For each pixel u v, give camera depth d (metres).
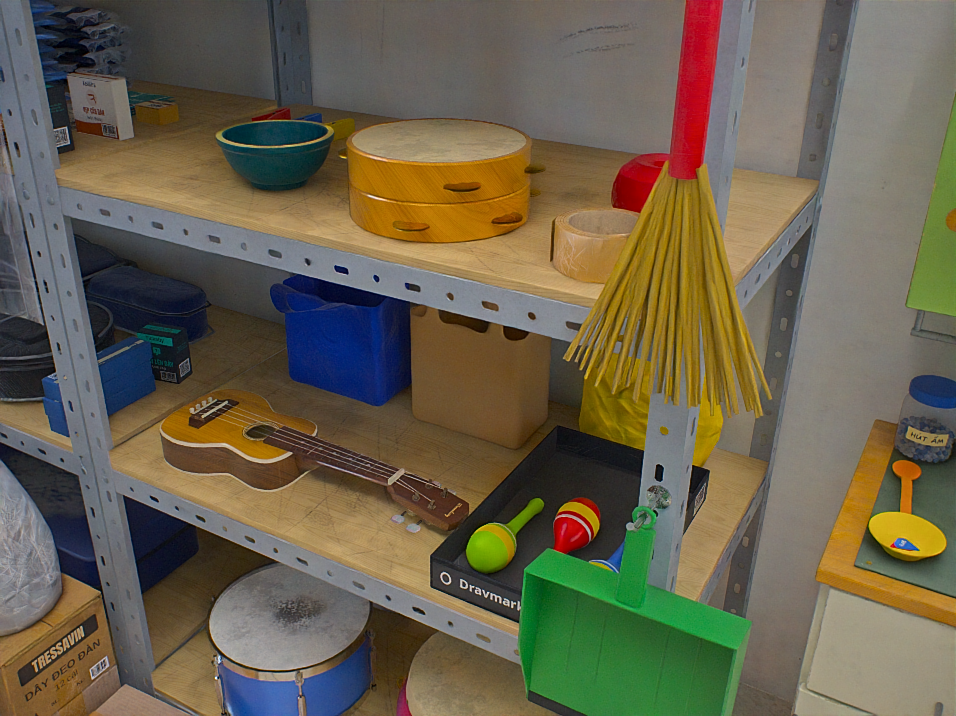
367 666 1.676
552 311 0.953
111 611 1.661
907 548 1.114
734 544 1.368
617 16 1.367
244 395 1.563
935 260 1.059
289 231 1.097
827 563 1.102
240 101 1.715
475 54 1.506
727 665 0.975
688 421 0.923
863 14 1.206
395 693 1.693
